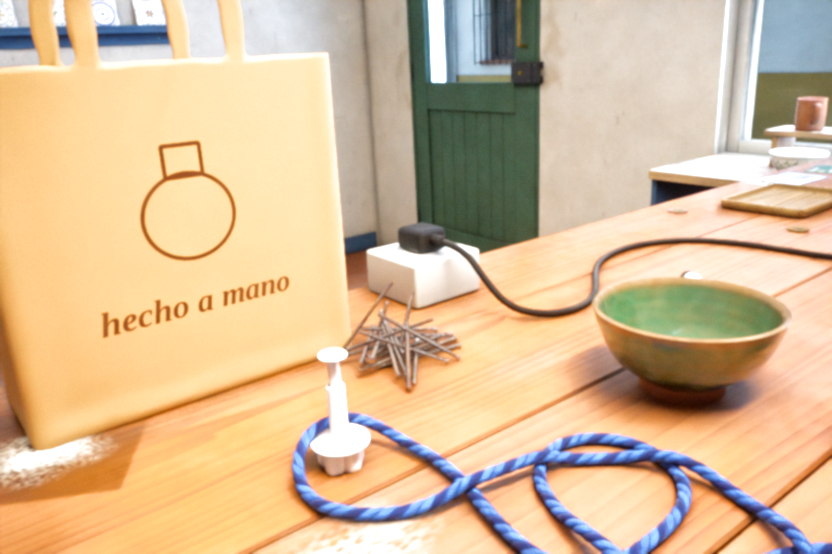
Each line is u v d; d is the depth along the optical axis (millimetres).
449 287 701
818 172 1253
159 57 3393
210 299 510
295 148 526
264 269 532
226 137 491
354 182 4238
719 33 2447
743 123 2556
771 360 542
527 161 3299
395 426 473
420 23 3671
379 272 719
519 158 3335
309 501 387
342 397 415
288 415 494
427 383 532
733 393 495
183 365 508
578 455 415
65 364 458
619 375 529
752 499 369
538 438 450
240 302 525
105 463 446
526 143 3278
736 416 464
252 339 539
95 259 455
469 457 433
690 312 544
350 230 4295
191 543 368
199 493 410
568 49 2966
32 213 427
